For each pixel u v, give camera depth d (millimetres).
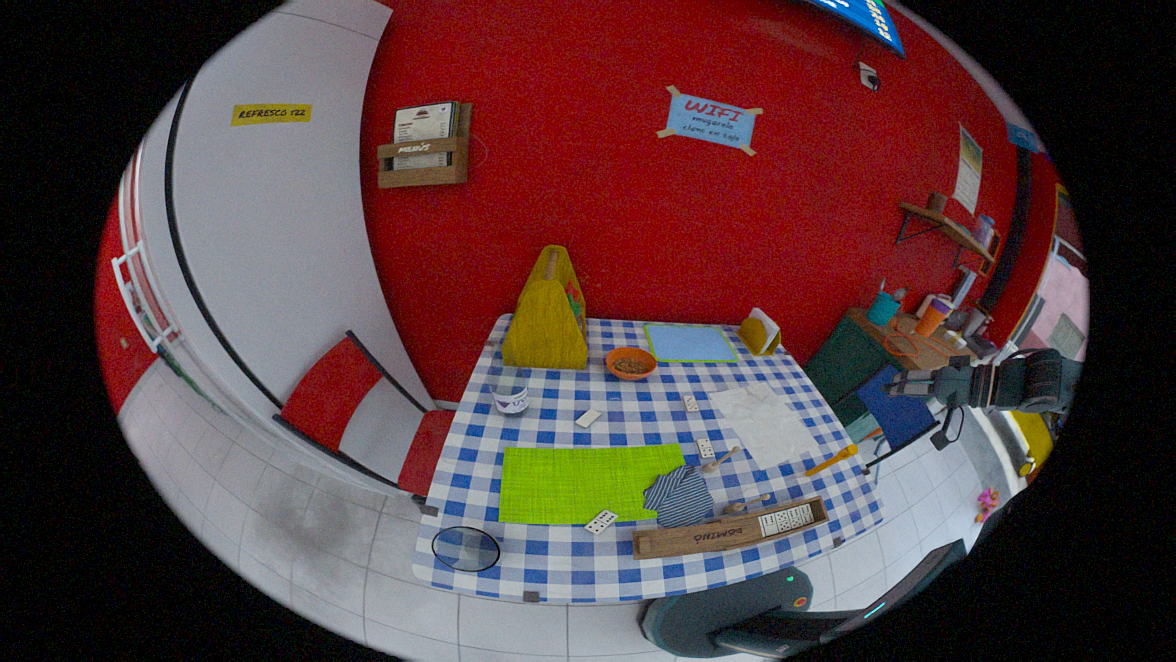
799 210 630
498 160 565
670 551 224
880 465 842
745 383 613
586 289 793
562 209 649
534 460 400
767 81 404
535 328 545
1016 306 500
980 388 100
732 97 450
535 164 576
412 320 861
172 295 113
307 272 428
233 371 232
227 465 405
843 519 238
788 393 579
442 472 349
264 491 428
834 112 426
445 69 390
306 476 629
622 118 506
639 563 229
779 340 695
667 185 610
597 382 594
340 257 528
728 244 705
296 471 626
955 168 406
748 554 222
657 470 396
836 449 405
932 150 400
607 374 620
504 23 309
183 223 110
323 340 490
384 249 696
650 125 516
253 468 501
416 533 581
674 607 281
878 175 524
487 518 286
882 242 668
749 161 558
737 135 515
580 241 703
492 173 585
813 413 512
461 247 705
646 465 406
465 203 629
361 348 562
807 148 514
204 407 593
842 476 336
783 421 496
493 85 438
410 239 682
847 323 851
